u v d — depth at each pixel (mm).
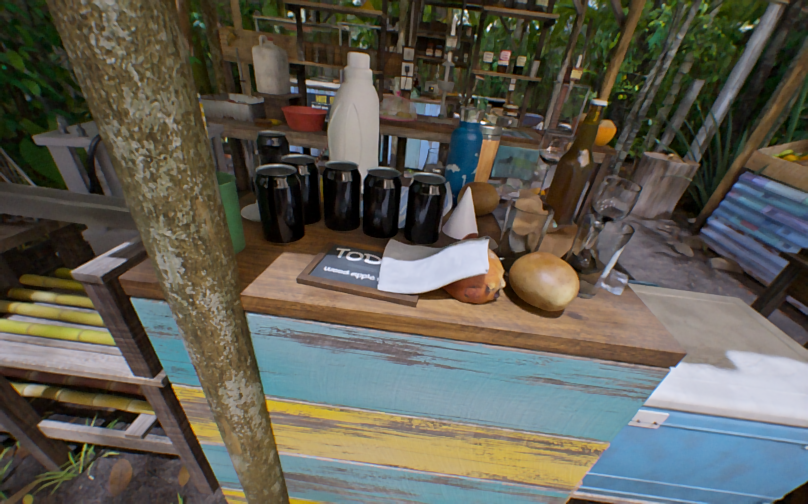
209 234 329
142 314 431
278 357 457
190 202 302
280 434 570
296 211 482
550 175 4642
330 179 503
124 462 977
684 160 3380
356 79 645
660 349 393
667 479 726
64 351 681
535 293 398
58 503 879
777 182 2518
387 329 409
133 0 222
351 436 555
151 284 398
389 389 477
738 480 706
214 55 2425
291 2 2040
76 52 228
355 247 508
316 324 416
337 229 547
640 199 3488
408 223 534
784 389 624
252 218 551
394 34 5168
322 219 599
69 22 218
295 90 3607
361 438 556
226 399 447
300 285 422
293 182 461
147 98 249
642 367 413
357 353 440
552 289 388
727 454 658
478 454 555
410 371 452
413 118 2126
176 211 298
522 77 2188
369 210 519
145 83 245
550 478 580
